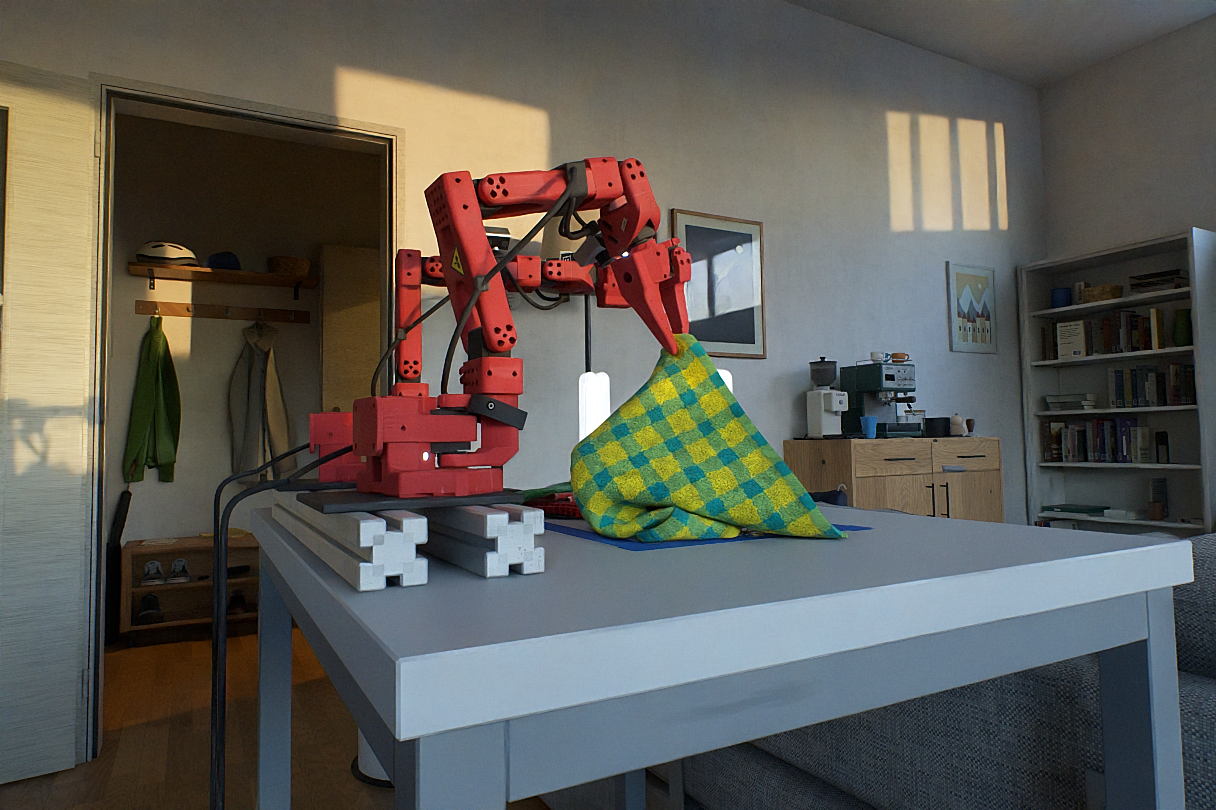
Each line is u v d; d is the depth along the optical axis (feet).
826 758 3.360
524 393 9.708
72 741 7.114
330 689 9.343
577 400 10.065
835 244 12.502
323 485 2.431
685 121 11.180
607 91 10.565
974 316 14.028
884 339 12.926
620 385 10.392
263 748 3.235
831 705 1.350
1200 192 12.991
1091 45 13.827
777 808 3.622
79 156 7.399
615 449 2.122
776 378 11.730
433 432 1.843
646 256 2.196
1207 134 12.912
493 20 9.801
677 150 11.080
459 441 1.896
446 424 1.870
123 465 12.067
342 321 13.724
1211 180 12.853
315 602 1.599
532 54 10.041
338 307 13.703
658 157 10.912
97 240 7.570
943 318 13.688
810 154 12.349
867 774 3.156
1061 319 14.917
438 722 0.985
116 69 7.763
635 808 4.067
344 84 8.850
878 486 10.710
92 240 7.546
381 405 1.752
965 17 12.833
